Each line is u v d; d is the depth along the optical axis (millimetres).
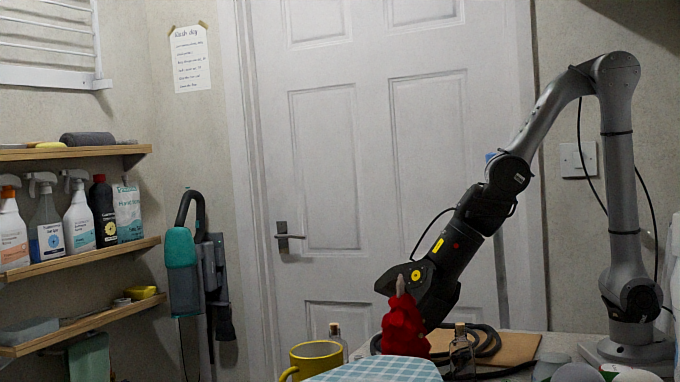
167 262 1872
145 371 2021
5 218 1518
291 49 1946
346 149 1895
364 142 1864
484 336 1183
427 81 1774
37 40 1698
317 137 1933
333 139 1911
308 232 1981
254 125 1985
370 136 1854
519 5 1561
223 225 2036
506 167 965
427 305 991
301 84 1936
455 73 1733
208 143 2030
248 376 2052
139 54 2056
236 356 2065
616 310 972
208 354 1986
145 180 2057
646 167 1487
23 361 1620
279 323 2057
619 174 964
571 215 1570
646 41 1461
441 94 1752
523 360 1042
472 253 997
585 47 1519
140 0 2070
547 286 1612
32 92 1677
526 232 1608
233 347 2067
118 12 1977
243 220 1983
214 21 1975
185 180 2086
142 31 2073
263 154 2021
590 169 1532
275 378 2045
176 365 2159
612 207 978
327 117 1912
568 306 1595
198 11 1997
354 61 1853
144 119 2065
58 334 1586
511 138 1646
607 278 1005
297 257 2003
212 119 2014
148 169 2072
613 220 979
